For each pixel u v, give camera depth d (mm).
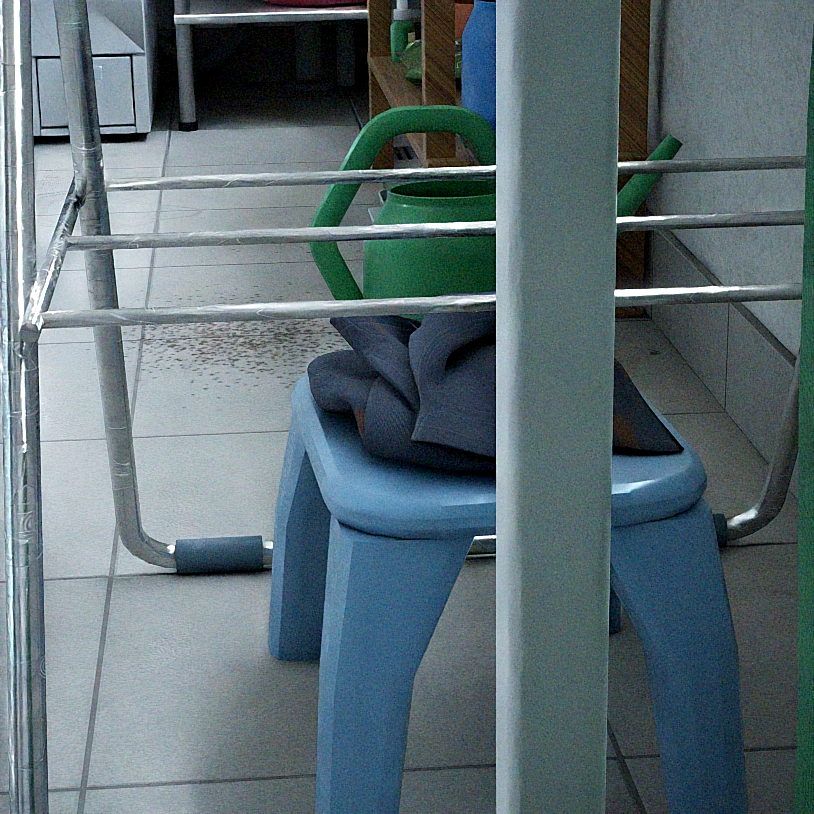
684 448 1021
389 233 1017
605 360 356
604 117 342
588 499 364
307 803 1053
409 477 985
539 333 353
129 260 2242
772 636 1246
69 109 1056
